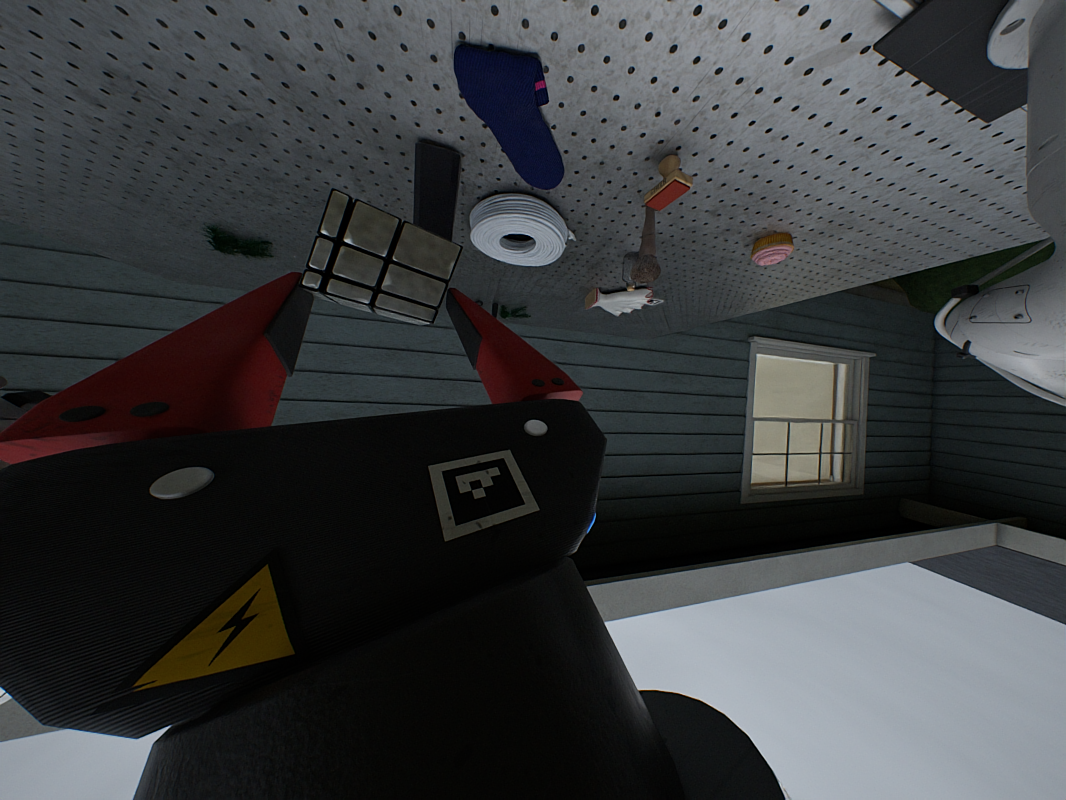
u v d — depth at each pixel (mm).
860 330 2104
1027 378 222
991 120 259
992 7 187
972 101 244
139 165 403
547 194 417
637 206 432
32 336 919
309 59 257
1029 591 2251
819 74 247
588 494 54
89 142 366
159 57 262
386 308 135
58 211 536
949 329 243
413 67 259
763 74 249
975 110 251
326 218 115
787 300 789
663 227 482
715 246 536
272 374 84
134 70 275
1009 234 450
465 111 298
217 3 222
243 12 226
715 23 217
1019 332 190
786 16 211
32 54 266
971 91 237
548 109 291
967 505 2145
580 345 1460
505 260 547
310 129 331
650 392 1589
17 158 402
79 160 400
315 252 117
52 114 328
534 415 69
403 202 453
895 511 2200
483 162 364
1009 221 420
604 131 312
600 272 674
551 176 377
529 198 410
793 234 481
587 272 681
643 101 278
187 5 224
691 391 1667
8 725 613
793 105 274
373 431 53
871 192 378
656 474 1591
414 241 132
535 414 69
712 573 1158
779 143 315
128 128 342
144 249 685
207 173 412
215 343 71
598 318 1087
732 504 1737
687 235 502
